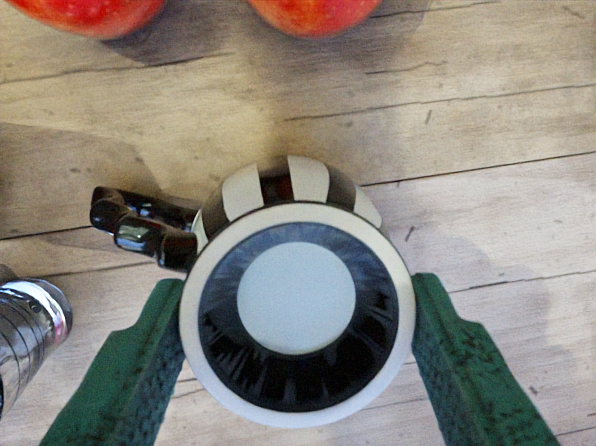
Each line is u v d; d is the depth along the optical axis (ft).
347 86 0.683
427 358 0.346
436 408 0.317
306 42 0.667
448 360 0.300
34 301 0.611
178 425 0.743
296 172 0.473
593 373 0.806
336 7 0.486
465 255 0.746
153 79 0.654
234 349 0.386
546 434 0.240
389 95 0.691
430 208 0.727
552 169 0.737
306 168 0.491
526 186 0.737
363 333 0.399
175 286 0.396
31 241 0.673
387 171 0.709
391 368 0.368
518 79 0.707
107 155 0.664
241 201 0.441
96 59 0.642
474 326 0.331
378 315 0.387
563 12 0.697
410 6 0.673
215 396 0.356
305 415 0.367
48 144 0.653
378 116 0.694
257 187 0.451
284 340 0.417
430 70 0.691
